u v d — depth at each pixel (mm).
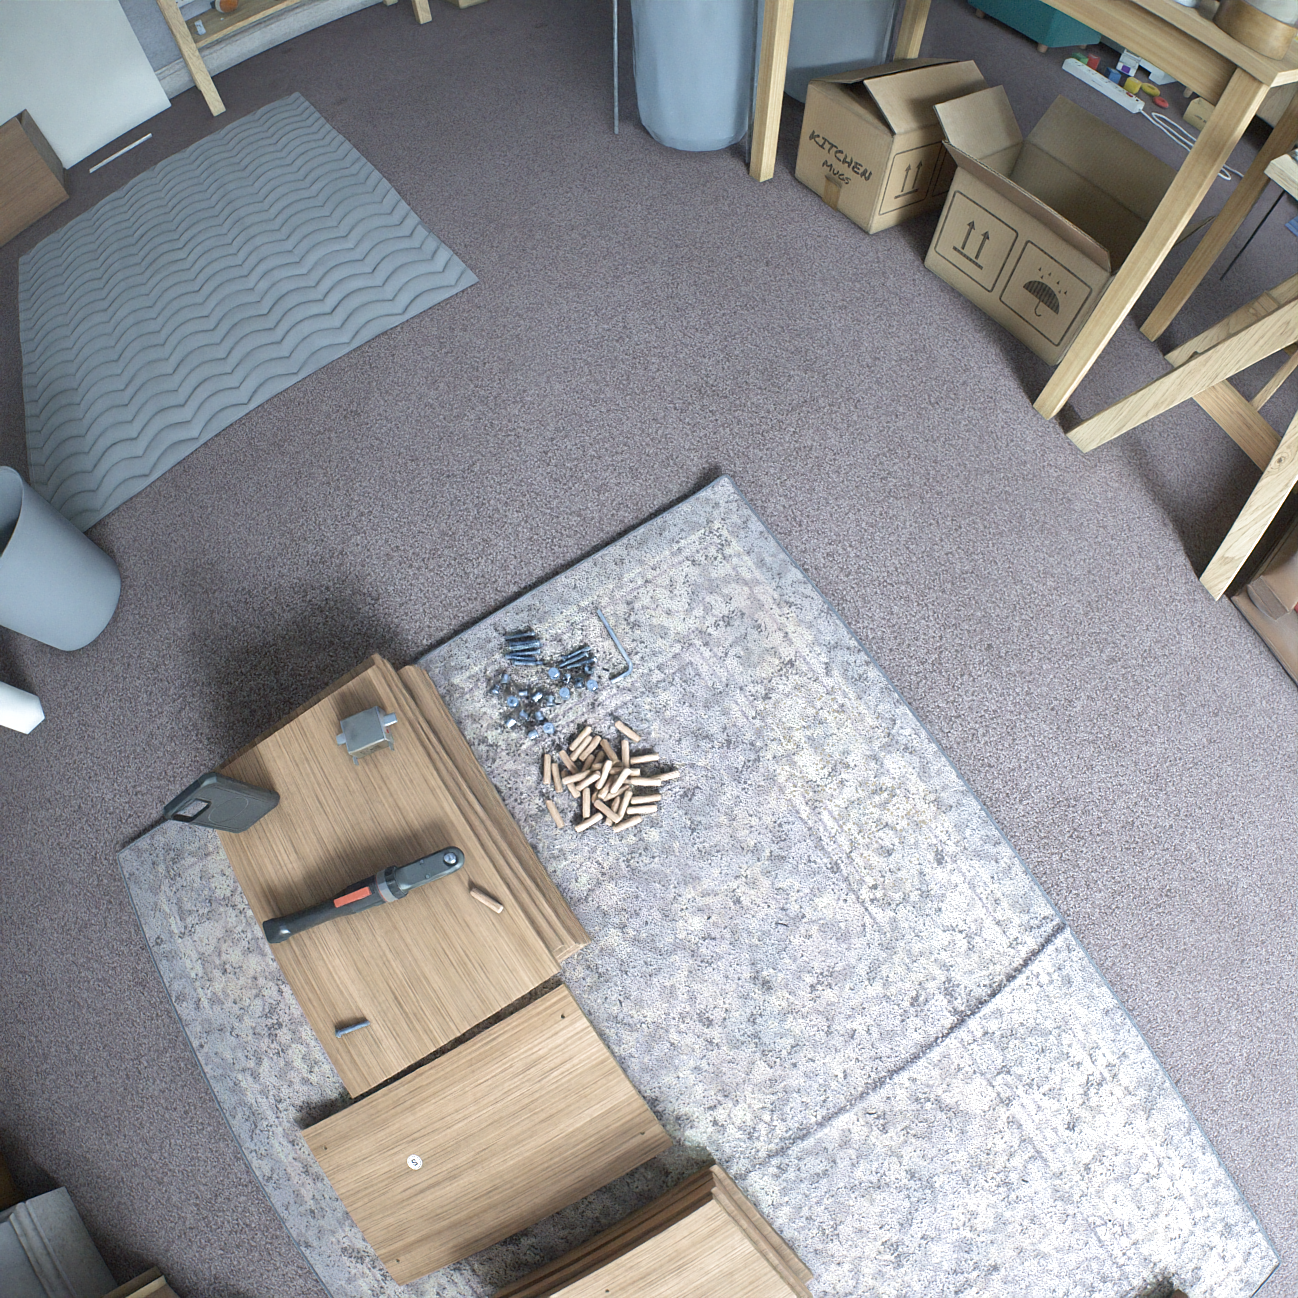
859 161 1206
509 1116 740
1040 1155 704
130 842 886
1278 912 803
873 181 1210
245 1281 645
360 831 761
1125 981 790
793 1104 754
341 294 1289
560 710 951
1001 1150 712
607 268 1287
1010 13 1739
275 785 781
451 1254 666
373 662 855
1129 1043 750
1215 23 501
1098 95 1672
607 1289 602
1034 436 1124
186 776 926
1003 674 964
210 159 1578
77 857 874
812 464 1102
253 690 976
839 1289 652
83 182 1634
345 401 1178
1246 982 769
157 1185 691
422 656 983
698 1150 735
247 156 1558
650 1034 792
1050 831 876
